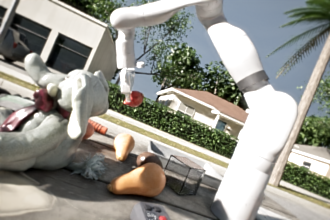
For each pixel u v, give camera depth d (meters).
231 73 0.516
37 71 0.305
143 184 0.344
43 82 0.305
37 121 0.294
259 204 0.424
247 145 0.416
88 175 0.350
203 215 0.402
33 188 0.257
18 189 0.241
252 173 0.396
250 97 0.498
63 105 0.300
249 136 0.417
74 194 0.282
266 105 0.410
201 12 0.590
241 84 0.502
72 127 0.271
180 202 0.411
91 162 0.347
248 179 0.397
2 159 0.230
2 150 0.228
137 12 0.613
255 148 0.403
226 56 0.505
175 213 0.354
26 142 0.248
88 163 0.343
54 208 0.237
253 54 0.476
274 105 0.401
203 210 0.421
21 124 0.288
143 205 0.287
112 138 0.706
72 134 0.268
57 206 0.243
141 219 0.255
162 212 0.288
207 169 0.788
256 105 0.425
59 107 0.310
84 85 0.247
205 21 0.611
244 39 0.487
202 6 0.567
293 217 0.696
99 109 0.332
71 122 0.274
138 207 0.278
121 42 0.659
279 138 0.390
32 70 0.303
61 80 0.312
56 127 0.284
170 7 0.585
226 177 0.436
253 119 0.421
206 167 0.803
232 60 0.491
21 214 0.208
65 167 0.346
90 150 0.489
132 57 0.690
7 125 0.284
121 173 0.430
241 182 0.401
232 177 0.418
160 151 0.789
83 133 0.256
